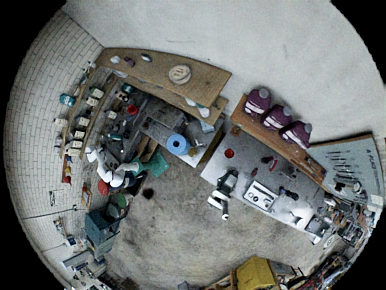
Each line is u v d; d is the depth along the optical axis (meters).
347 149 0.273
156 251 2.111
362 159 0.185
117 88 1.385
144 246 2.170
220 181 1.186
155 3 0.229
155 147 2.159
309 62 0.206
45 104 0.478
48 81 0.398
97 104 1.109
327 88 0.220
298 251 1.512
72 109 0.786
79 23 0.286
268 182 1.118
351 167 0.296
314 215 0.914
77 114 0.982
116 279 2.220
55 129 0.729
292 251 1.560
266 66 0.362
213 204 1.029
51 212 0.712
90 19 0.282
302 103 0.391
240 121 0.638
